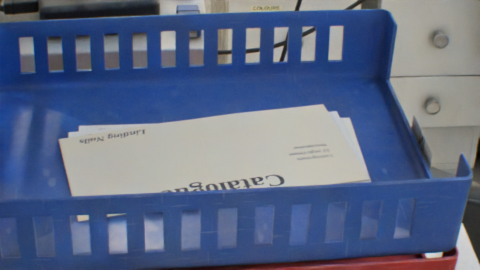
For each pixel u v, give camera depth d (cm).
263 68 93.9
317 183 80.7
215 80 93.7
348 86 93.5
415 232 73.4
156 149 84.0
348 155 84.1
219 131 86.3
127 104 90.3
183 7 102.2
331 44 236.4
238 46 92.6
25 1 99.8
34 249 70.6
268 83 93.7
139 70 92.6
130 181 80.5
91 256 71.4
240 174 81.3
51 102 90.3
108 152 83.8
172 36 99.4
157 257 72.1
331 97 91.9
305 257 73.5
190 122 87.4
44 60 91.1
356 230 72.6
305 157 83.6
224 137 85.5
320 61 94.1
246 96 91.7
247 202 70.2
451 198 72.0
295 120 88.1
